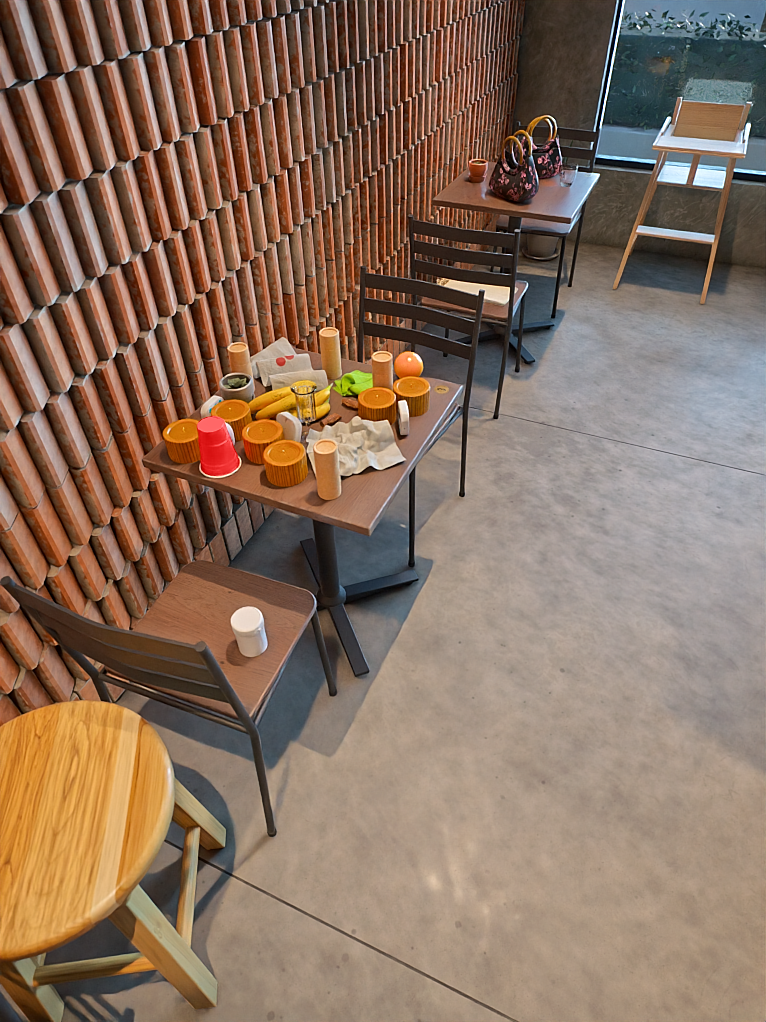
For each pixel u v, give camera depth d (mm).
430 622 2128
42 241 1320
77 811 1110
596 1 3545
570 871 1586
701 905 1529
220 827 1627
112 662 1291
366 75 2299
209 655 1101
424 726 1865
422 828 1663
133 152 1435
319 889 1566
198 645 1086
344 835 1654
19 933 974
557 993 1412
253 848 1635
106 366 1530
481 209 2787
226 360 1975
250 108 1765
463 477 2486
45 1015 1325
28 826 1094
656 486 2588
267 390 1780
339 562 2323
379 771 1772
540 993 1412
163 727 1875
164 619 1590
